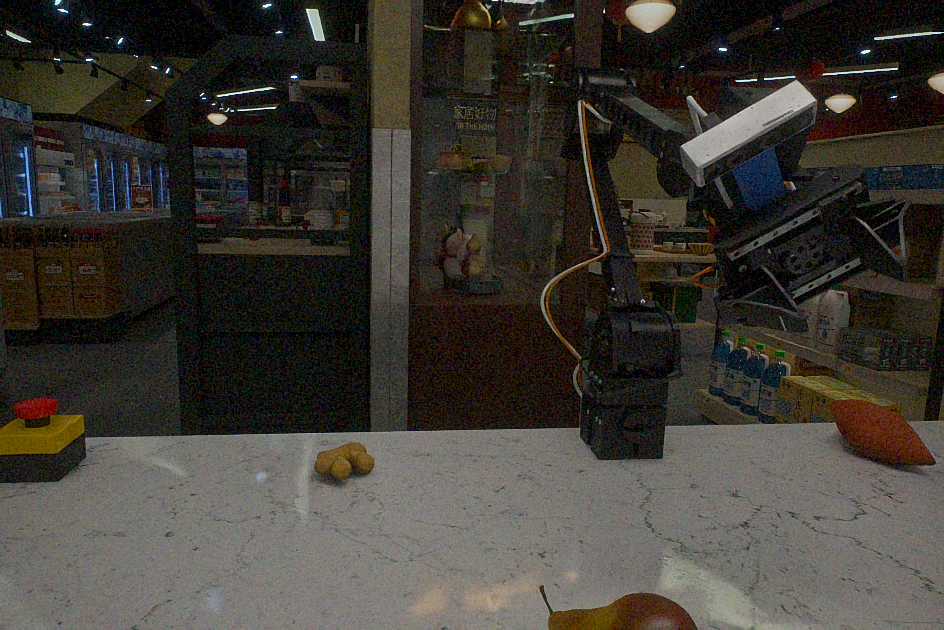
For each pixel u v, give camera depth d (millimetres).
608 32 7317
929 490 757
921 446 794
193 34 9076
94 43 8896
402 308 1518
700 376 4098
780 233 469
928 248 2352
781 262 487
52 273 4381
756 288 480
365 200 1933
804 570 581
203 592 524
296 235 1922
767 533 646
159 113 14623
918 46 8759
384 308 1511
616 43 8193
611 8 5207
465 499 700
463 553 593
